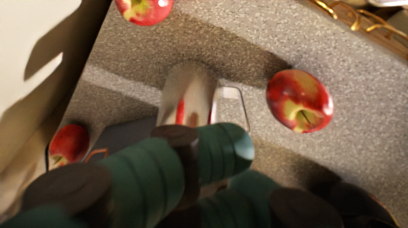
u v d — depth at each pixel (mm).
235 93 310
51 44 338
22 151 529
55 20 306
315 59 293
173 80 306
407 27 919
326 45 283
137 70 371
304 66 301
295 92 257
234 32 305
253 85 330
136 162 87
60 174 78
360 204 306
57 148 407
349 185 333
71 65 514
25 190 70
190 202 98
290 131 347
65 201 65
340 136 330
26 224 56
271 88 282
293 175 381
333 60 288
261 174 135
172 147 100
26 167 509
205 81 299
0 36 212
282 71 292
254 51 309
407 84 278
